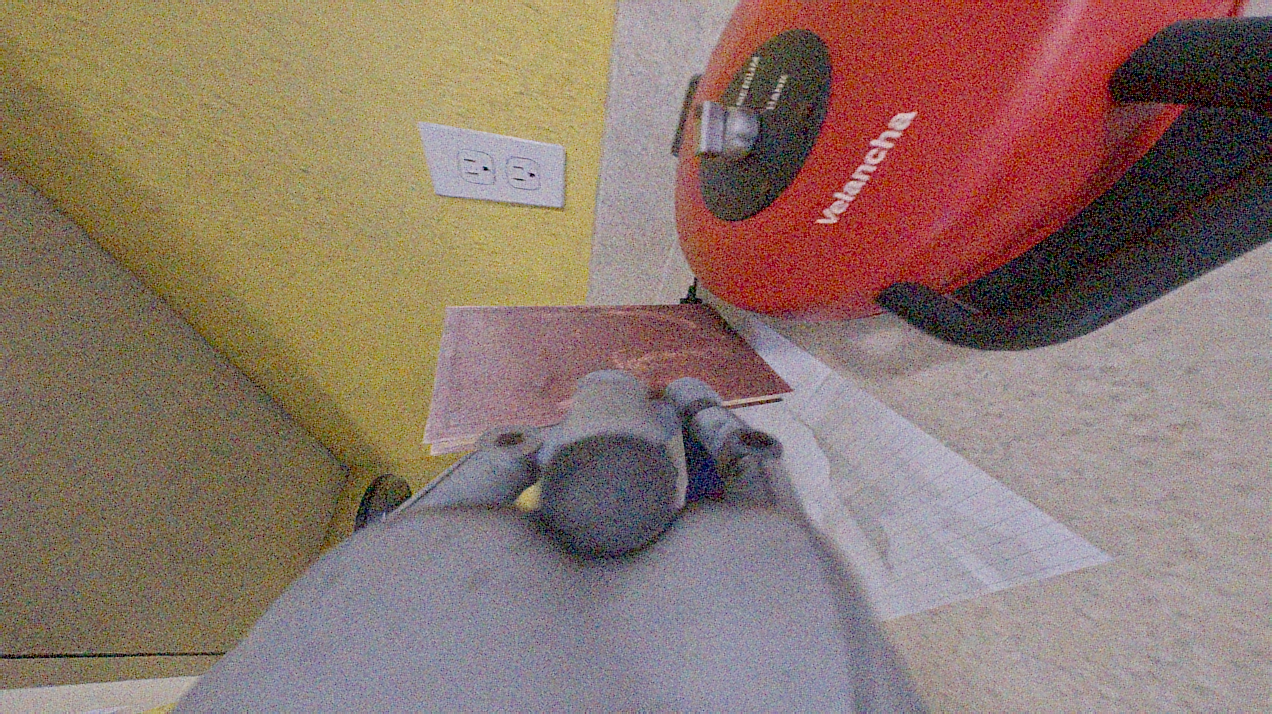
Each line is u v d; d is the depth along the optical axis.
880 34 0.098
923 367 0.178
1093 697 0.134
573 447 0.052
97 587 0.245
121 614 0.257
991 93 0.083
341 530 0.526
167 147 0.242
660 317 0.315
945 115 0.090
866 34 0.102
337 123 0.259
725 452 0.125
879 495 0.207
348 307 0.375
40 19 0.190
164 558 0.291
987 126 0.085
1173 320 0.109
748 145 0.145
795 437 0.266
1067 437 0.133
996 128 0.084
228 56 0.220
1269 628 0.100
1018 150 0.084
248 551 0.376
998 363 0.150
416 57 0.245
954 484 0.170
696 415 0.148
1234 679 0.106
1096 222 0.100
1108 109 0.080
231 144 0.251
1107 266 0.080
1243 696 0.105
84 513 0.243
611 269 0.423
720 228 0.180
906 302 0.119
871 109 0.103
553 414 0.197
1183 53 0.067
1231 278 0.100
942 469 0.174
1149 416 0.115
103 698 0.273
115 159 0.239
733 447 0.120
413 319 0.412
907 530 0.194
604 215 0.365
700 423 0.143
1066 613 0.139
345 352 0.419
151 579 0.279
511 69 0.265
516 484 0.098
